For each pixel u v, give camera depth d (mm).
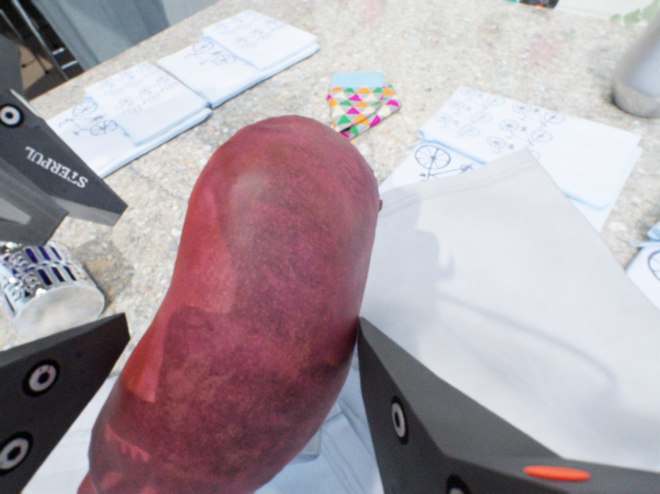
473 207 276
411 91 398
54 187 111
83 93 482
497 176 294
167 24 1340
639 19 421
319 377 81
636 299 222
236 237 78
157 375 76
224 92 420
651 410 193
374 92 397
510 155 296
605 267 237
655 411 193
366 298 248
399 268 264
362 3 549
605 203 260
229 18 527
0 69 110
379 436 71
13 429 67
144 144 379
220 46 502
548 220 260
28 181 71
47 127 115
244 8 590
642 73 301
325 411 91
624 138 295
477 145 311
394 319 220
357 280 95
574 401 186
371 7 537
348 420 205
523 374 185
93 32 1331
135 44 1469
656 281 230
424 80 408
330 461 195
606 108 345
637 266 237
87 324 88
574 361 211
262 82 446
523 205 273
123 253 306
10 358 67
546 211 266
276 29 492
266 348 74
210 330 74
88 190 113
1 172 66
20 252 245
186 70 464
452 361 182
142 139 375
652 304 219
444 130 324
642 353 204
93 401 221
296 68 456
